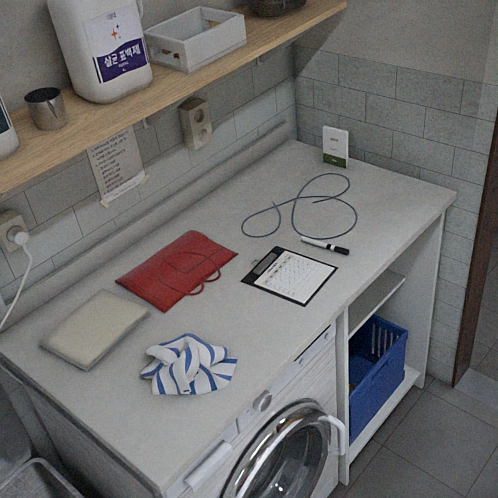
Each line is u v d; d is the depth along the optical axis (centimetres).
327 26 183.5
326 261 158.2
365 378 196.6
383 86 181.4
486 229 190.0
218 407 126.0
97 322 146.1
